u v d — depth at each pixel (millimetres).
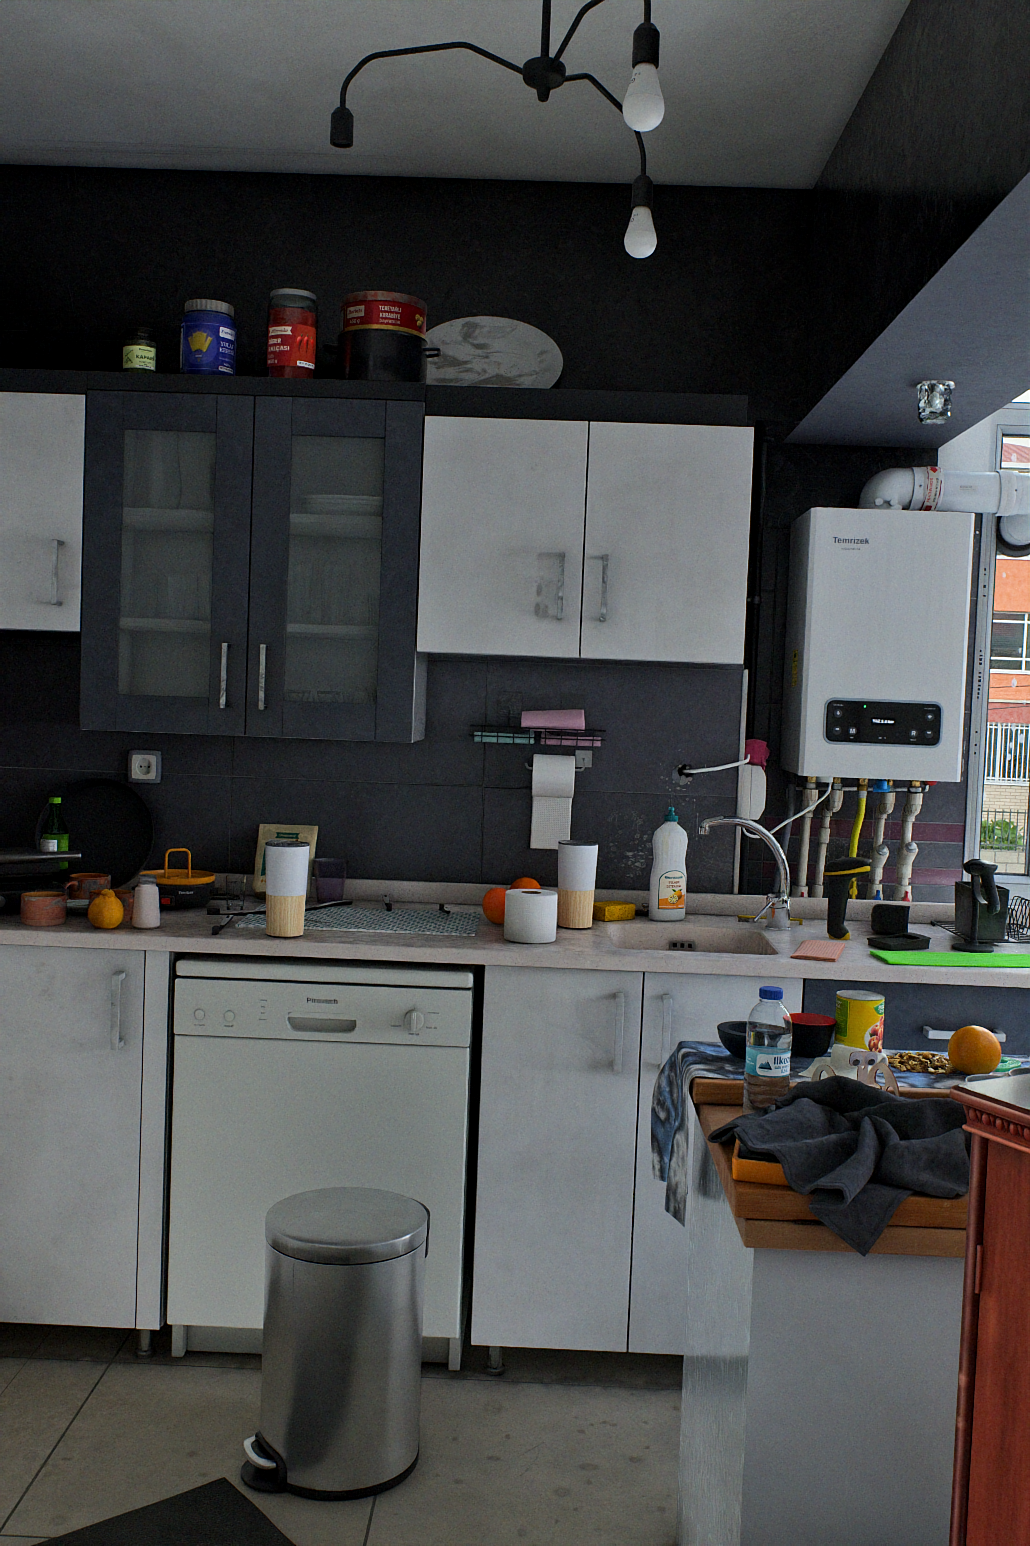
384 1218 2517
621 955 2775
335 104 2923
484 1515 2403
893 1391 1664
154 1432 2628
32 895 2916
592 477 3014
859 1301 1659
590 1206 2816
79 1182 2837
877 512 3302
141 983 2815
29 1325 3044
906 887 3569
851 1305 1660
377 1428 2445
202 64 2759
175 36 2644
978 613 3600
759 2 2432
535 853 3379
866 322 2655
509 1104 2810
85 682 3060
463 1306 2956
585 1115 2807
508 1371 2919
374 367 3042
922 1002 2781
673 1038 2796
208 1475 2492
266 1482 2453
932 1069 2186
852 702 3323
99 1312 2849
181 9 2538
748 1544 1676
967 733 3620
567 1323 2828
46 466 3039
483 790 3376
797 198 3298
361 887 3372
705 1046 2299
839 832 3639
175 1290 2839
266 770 3384
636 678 3353
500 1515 2405
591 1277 2823
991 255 2073
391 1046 2806
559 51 2198
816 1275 1659
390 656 3042
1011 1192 1082
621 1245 2818
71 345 3352
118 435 3032
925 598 3309
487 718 3366
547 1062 2804
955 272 2159
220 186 3326
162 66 2775
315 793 3384
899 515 3301
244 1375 2859
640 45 1947
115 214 3335
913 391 2968
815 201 3252
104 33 2643
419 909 3266
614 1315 2825
